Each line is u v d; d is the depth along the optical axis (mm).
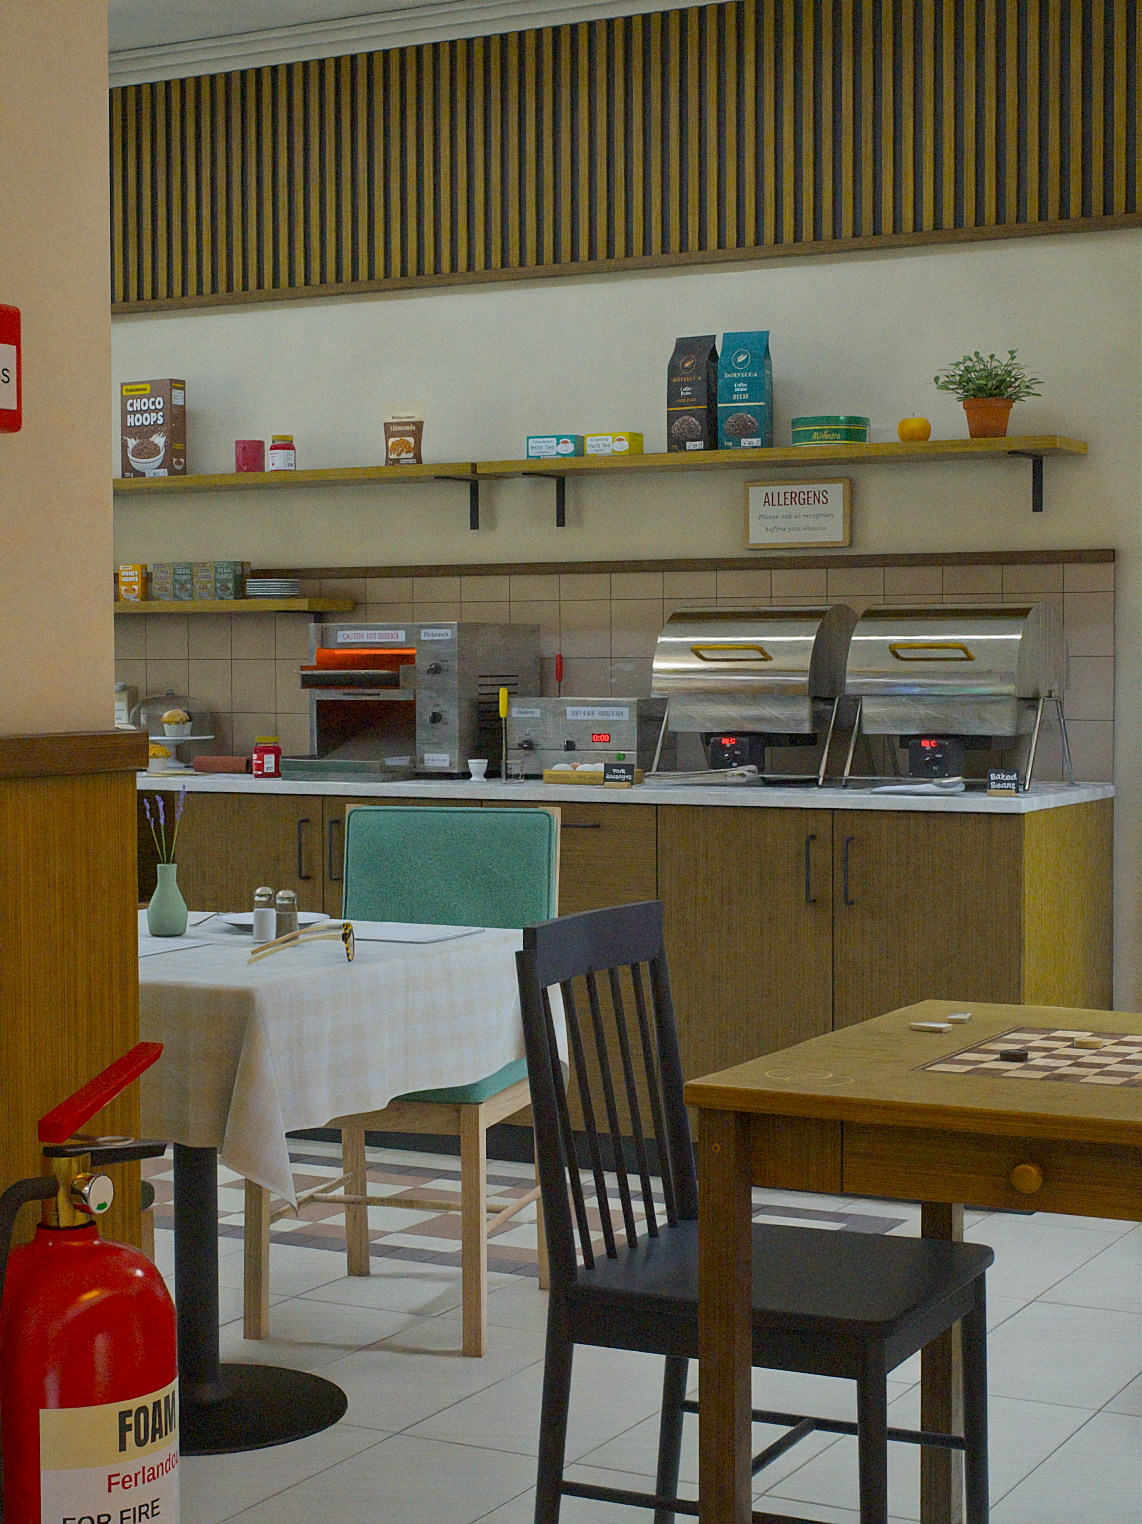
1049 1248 5142
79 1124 1700
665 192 6426
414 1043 3837
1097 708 5936
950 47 6039
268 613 7050
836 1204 5561
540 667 6644
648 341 6474
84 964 1876
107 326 1906
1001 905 5372
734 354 6198
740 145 6323
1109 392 5909
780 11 6258
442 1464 3782
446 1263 5034
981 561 6050
